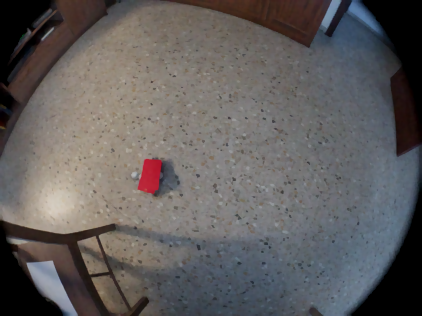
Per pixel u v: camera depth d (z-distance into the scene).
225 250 0.894
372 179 0.999
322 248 0.879
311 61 1.286
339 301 0.742
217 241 0.908
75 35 1.293
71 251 0.467
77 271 0.441
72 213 0.923
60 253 0.453
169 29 1.358
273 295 0.805
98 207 0.943
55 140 1.060
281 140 1.072
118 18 1.456
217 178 1.005
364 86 1.253
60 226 0.891
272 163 1.031
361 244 0.864
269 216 0.946
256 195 0.979
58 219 0.904
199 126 1.090
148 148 1.049
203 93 1.156
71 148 1.044
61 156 1.026
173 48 1.281
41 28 1.086
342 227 0.911
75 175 0.993
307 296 0.786
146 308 0.773
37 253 0.439
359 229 0.899
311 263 0.855
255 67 1.232
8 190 0.926
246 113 1.119
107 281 0.812
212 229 0.927
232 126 1.092
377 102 1.210
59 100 1.159
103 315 0.400
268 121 1.106
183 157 1.036
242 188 0.990
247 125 1.096
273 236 0.913
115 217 0.931
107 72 1.221
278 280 0.834
